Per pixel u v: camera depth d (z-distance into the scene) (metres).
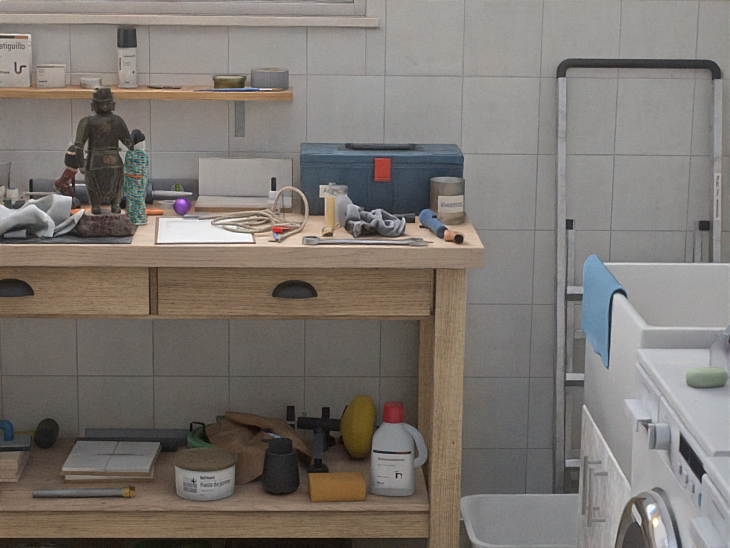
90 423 4.600
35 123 4.420
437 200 4.151
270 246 3.879
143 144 4.059
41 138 4.429
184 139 4.443
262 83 4.311
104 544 4.478
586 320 3.751
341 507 4.083
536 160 4.488
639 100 4.463
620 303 3.396
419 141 4.466
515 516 4.297
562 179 4.400
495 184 4.498
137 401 4.591
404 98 4.440
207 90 4.286
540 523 4.303
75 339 4.548
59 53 4.384
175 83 4.411
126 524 4.081
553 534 4.308
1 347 4.546
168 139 4.441
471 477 4.671
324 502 4.095
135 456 4.295
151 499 4.099
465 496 4.682
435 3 4.390
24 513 4.066
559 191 4.400
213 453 4.176
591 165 4.496
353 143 4.328
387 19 4.394
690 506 2.737
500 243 4.532
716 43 4.438
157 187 4.423
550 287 4.563
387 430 4.116
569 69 4.439
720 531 2.447
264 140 4.451
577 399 4.634
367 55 4.413
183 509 4.070
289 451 4.127
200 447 4.309
